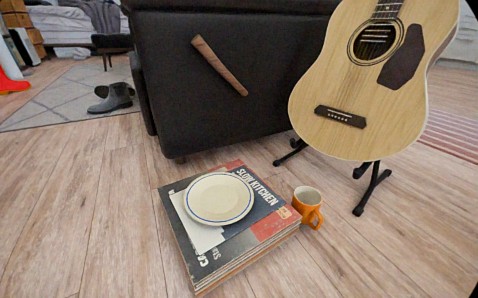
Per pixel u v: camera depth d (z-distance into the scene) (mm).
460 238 544
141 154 884
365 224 579
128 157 864
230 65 625
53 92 1654
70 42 3225
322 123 640
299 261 488
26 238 539
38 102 1443
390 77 504
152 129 758
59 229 562
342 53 580
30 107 1356
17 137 1013
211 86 634
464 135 1040
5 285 439
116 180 737
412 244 528
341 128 599
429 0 443
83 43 3292
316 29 696
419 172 785
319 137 652
